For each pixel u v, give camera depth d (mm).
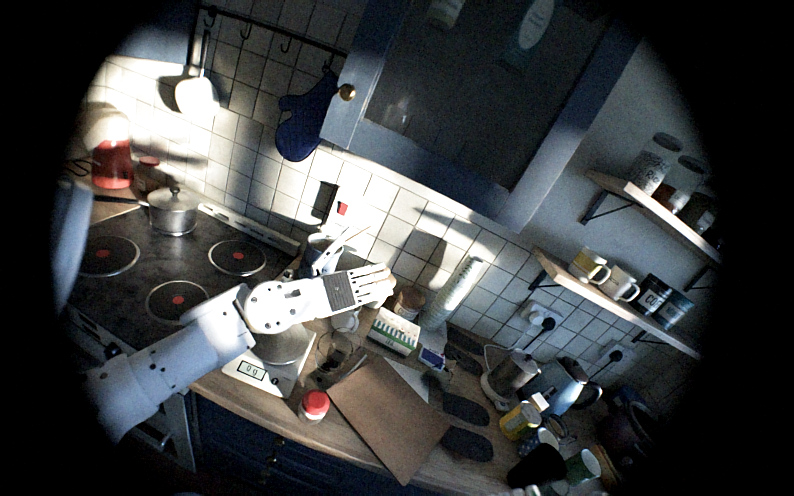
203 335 338
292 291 414
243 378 542
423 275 995
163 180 1003
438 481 530
